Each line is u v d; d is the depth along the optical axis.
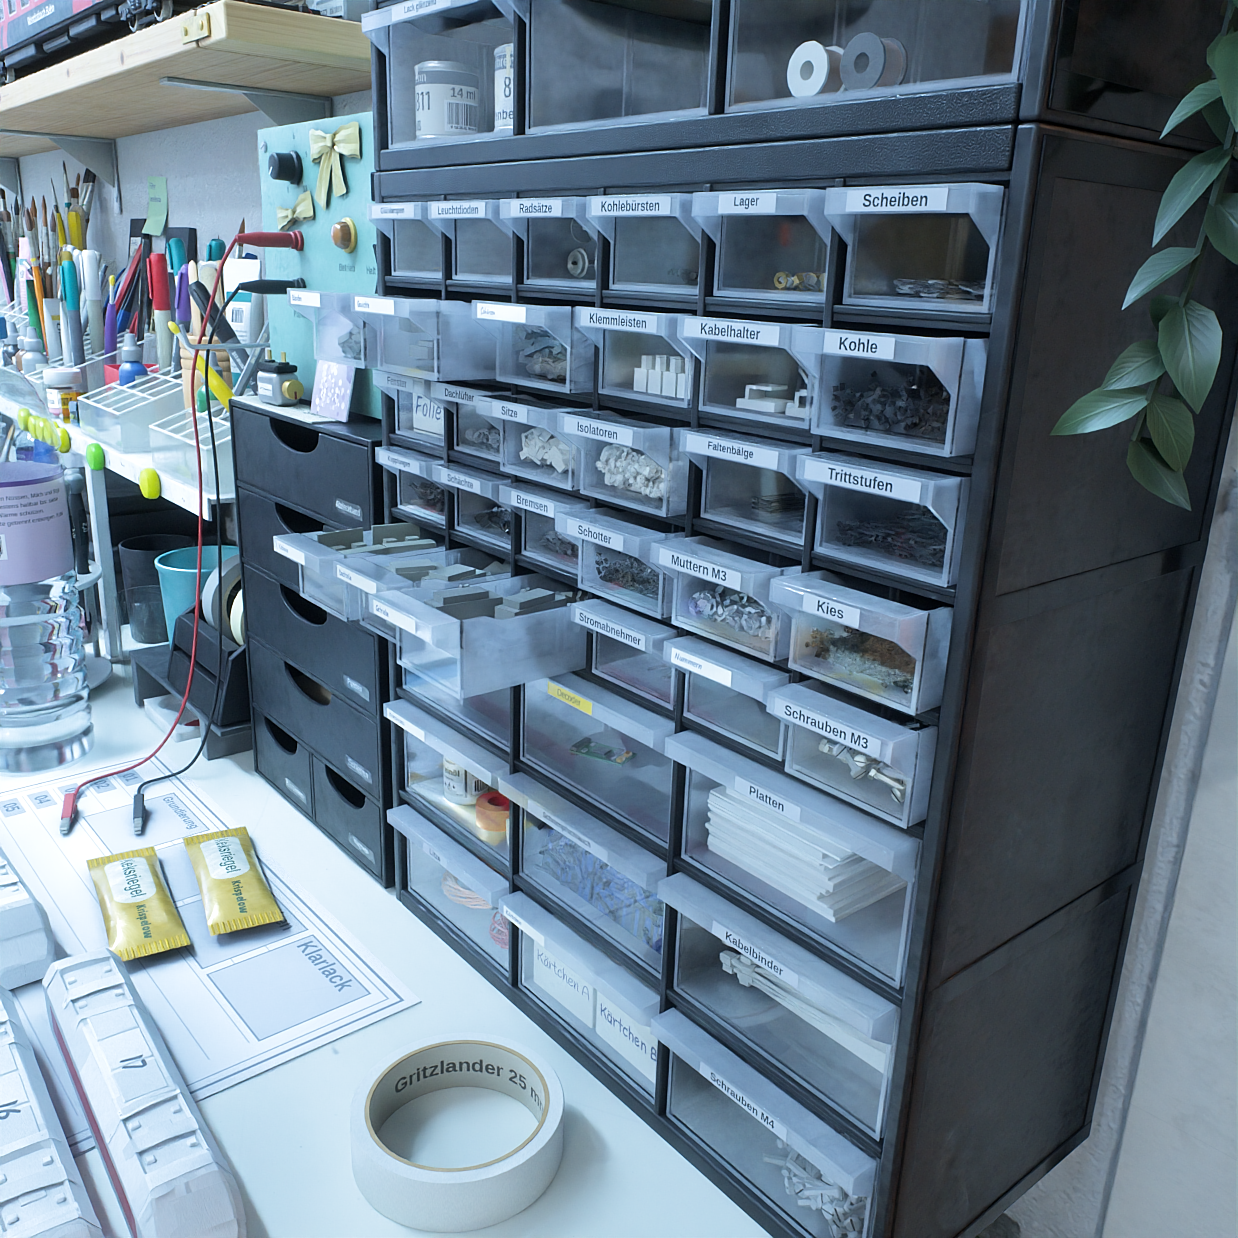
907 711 0.345
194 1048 0.547
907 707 0.345
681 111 0.394
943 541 0.353
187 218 1.205
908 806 0.355
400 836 0.664
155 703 0.961
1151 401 0.295
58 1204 0.411
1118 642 0.398
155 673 0.925
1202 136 0.343
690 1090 0.506
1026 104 0.291
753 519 0.403
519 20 0.449
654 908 0.500
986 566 0.327
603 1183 0.477
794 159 0.352
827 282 0.351
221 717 0.821
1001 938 0.399
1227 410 0.405
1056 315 0.318
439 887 0.671
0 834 0.738
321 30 0.706
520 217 0.453
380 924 0.655
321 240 0.673
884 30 0.412
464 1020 0.576
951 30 0.435
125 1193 0.434
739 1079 0.443
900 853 0.360
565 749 0.553
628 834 0.484
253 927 0.646
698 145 0.384
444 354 0.490
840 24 0.402
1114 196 0.321
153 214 1.275
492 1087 0.527
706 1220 0.460
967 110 0.304
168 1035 0.555
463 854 0.603
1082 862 0.427
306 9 0.700
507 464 0.496
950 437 0.318
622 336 0.445
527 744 0.546
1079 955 0.449
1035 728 0.374
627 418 0.462
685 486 0.432
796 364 0.433
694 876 0.454
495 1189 0.449
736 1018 0.465
